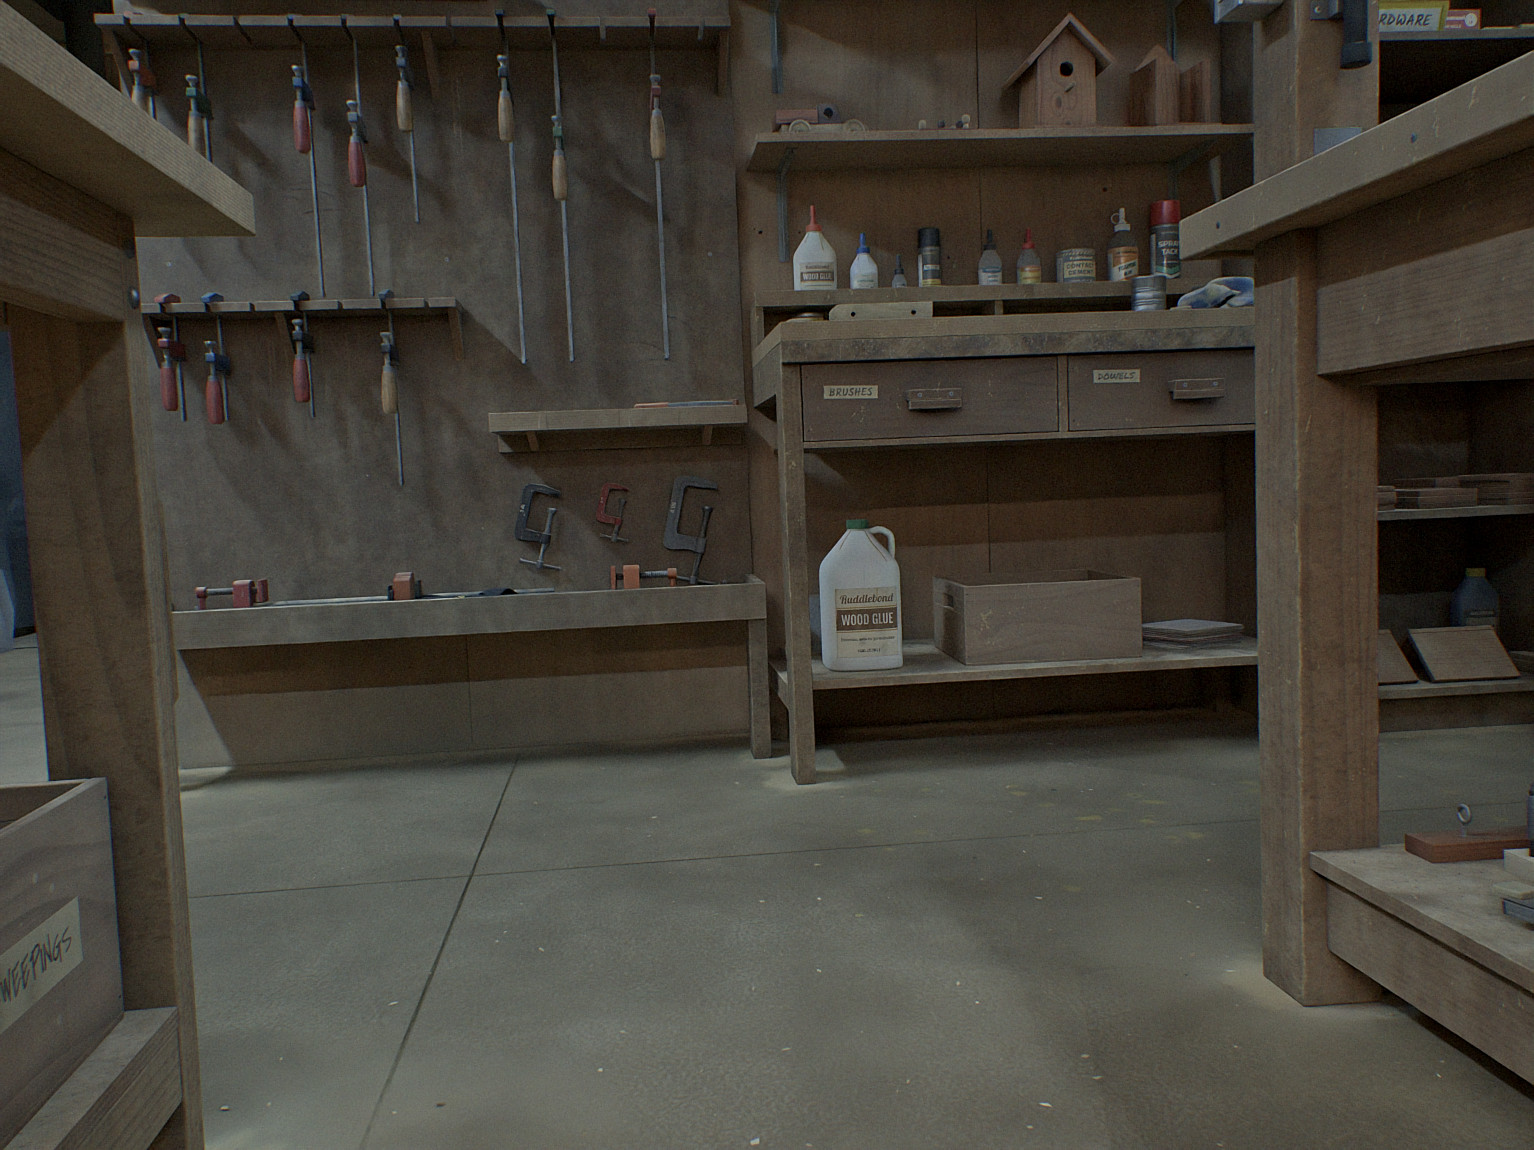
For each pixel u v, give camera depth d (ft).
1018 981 4.783
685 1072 4.159
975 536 9.730
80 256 3.090
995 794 7.539
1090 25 9.541
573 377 9.262
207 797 8.333
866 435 7.845
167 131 3.027
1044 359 7.930
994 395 7.913
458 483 9.229
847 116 9.396
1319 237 4.244
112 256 3.284
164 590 3.518
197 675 9.189
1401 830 6.518
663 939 5.369
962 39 9.446
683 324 9.319
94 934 3.261
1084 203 9.633
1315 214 4.038
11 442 19.176
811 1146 3.669
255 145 8.916
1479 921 3.720
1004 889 5.829
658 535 9.411
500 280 9.157
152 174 2.991
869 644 8.217
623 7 9.113
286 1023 4.693
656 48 9.114
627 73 9.149
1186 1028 4.338
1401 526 10.057
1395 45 8.398
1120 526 9.847
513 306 9.180
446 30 8.611
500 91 8.573
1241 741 8.704
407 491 9.194
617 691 9.521
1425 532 10.082
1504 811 6.796
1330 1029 4.294
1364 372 4.320
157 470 9.002
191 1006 3.582
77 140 2.697
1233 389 8.075
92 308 3.143
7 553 18.877
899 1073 4.091
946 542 9.709
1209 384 7.940
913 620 9.726
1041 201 9.597
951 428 7.899
